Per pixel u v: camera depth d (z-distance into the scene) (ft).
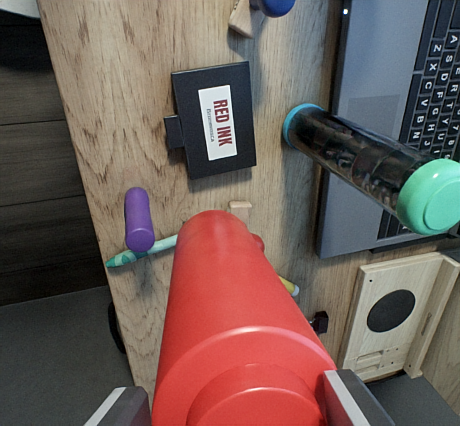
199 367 0.289
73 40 0.931
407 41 1.133
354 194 1.372
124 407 0.264
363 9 1.043
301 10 1.064
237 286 0.372
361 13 1.046
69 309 3.276
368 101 1.194
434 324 1.888
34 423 2.339
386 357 2.049
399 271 1.704
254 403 0.262
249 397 0.261
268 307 0.331
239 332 0.290
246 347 0.291
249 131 1.134
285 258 1.527
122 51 0.976
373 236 1.516
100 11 0.919
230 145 1.137
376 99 1.199
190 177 1.154
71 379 2.626
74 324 3.111
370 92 1.181
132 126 1.079
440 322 1.939
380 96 1.198
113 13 0.929
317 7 1.074
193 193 1.248
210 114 1.070
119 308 1.391
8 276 3.767
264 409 0.265
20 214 3.496
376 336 1.914
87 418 2.357
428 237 1.650
